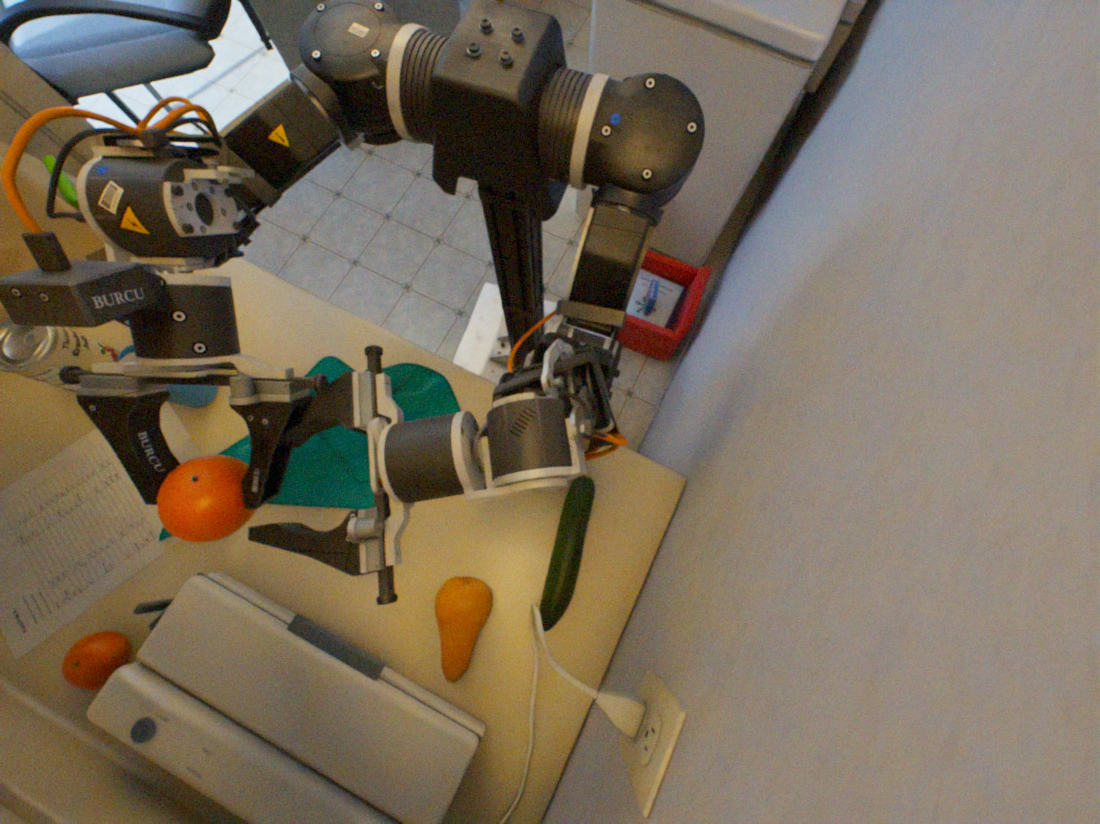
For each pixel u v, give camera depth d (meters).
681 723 0.314
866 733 0.173
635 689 0.446
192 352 0.291
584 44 2.064
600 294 0.486
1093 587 0.126
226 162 0.334
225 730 0.487
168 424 0.647
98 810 0.478
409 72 0.441
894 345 0.286
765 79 1.056
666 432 1.105
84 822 0.460
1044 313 0.186
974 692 0.143
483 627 0.587
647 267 1.630
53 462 0.630
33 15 1.206
